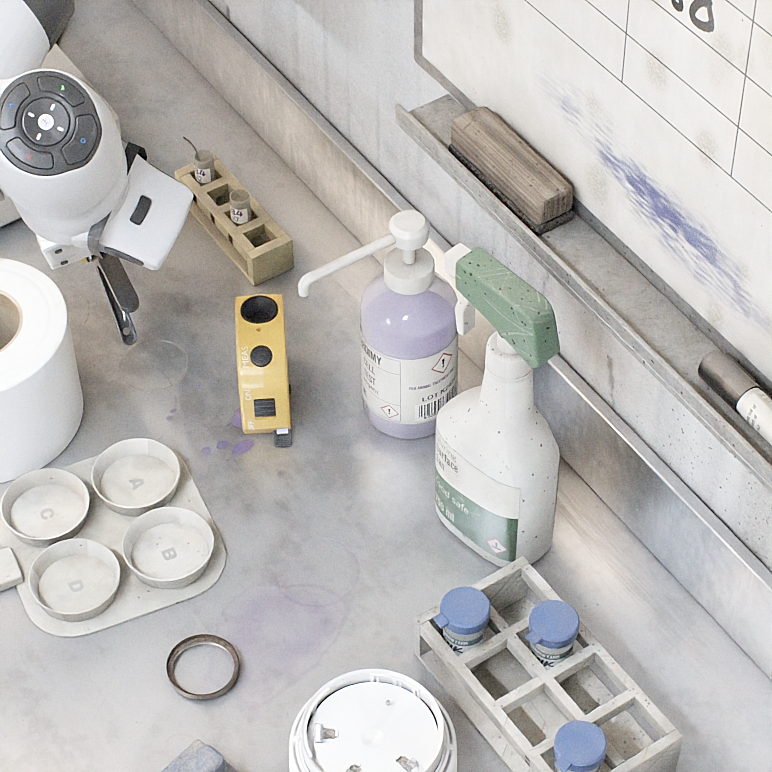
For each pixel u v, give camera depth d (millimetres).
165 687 1455
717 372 1279
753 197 1211
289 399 1607
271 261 1728
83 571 1521
